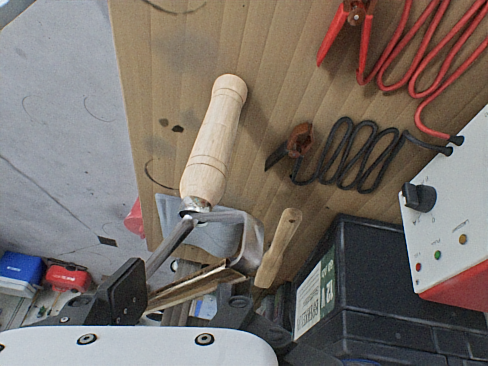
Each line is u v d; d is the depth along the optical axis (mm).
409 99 277
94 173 1918
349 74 267
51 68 1346
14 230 2772
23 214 2496
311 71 269
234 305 134
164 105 321
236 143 350
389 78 264
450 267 256
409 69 252
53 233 2707
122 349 94
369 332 343
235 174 393
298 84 281
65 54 1281
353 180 372
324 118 306
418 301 372
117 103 1451
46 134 1691
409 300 371
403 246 413
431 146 285
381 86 266
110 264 3112
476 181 249
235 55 267
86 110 1512
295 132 310
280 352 116
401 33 231
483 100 268
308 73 271
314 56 258
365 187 379
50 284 3325
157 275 3176
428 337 349
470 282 252
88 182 2005
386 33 236
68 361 89
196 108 318
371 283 376
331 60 259
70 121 1587
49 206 2331
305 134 326
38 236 2804
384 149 327
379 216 421
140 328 107
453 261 254
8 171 2031
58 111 1543
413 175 352
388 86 267
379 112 292
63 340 100
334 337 361
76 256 3067
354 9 211
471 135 266
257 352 95
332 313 384
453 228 262
